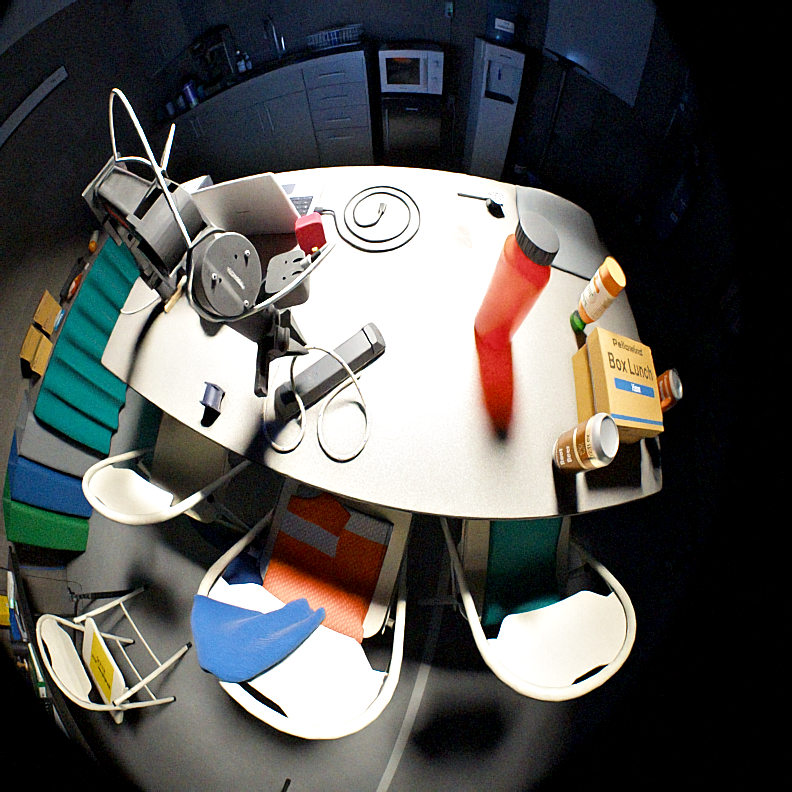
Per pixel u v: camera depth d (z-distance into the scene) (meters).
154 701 0.351
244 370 0.474
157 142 1.840
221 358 0.499
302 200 0.671
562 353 0.341
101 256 1.157
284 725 0.141
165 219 0.187
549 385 0.327
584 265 0.397
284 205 0.510
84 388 1.074
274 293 0.244
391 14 1.198
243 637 0.251
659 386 0.160
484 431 0.332
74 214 1.158
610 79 0.605
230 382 0.468
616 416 0.187
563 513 0.228
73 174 1.058
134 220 0.180
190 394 0.474
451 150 1.787
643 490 0.153
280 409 0.406
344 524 0.539
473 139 1.451
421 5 1.075
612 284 0.226
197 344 0.532
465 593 0.343
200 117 1.632
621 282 0.212
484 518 0.276
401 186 0.636
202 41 1.179
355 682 0.237
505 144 1.324
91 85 0.940
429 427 0.359
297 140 1.725
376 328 0.440
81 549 0.856
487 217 0.529
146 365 0.544
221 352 0.506
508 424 0.325
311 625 0.313
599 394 0.229
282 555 0.508
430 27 1.184
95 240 1.259
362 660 0.279
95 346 1.135
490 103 1.166
